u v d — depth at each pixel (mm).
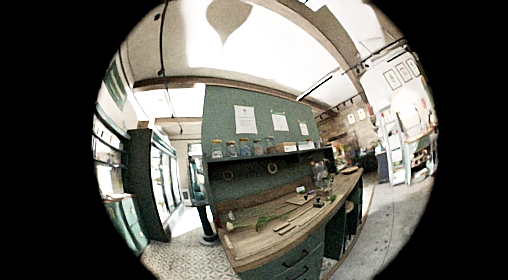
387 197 918
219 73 1717
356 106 3608
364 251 328
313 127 1663
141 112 1319
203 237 1120
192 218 1999
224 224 498
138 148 924
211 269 499
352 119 3853
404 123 873
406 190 546
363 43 898
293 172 1187
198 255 705
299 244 310
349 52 1282
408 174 667
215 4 425
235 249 258
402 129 961
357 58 1371
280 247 271
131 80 603
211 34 896
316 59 1644
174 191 1983
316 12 631
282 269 229
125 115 697
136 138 921
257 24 915
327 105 3736
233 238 353
